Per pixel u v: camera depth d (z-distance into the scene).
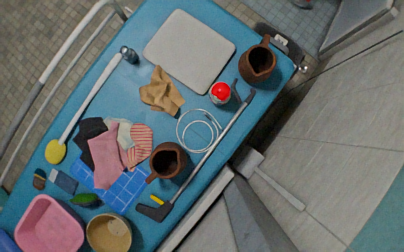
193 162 1.075
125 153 1.065
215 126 1.072
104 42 1.639
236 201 0.738
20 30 1.642
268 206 0.866
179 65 1.060
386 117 0.557
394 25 0.810
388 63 0.705
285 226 0.667
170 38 1.063
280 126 1.485
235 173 1.267
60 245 1.064
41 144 1.077
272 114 1.630
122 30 1.086
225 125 1.078
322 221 0.534
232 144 1.076
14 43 1.641
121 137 1.076
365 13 1.089
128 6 1.643
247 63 0.904
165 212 1.050
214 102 0.998
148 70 1.082
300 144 1.002
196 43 1.061
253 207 0.675
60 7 1.645
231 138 1.077
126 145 1.076
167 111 1.028
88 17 0.903
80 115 1.079
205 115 1.071
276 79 1.081
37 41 1.640
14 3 1.647
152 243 1.068
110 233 1.061
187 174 1.074
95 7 0.903
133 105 1.080
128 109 1.079
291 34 1.635
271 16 1.638
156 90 1.072
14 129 0.898
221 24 1.086
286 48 1.500
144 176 1.071
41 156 1.076
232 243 0.583
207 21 1.086
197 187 1.073
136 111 1.079
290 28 1.636
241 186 0.934
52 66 0.901
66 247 1.063
